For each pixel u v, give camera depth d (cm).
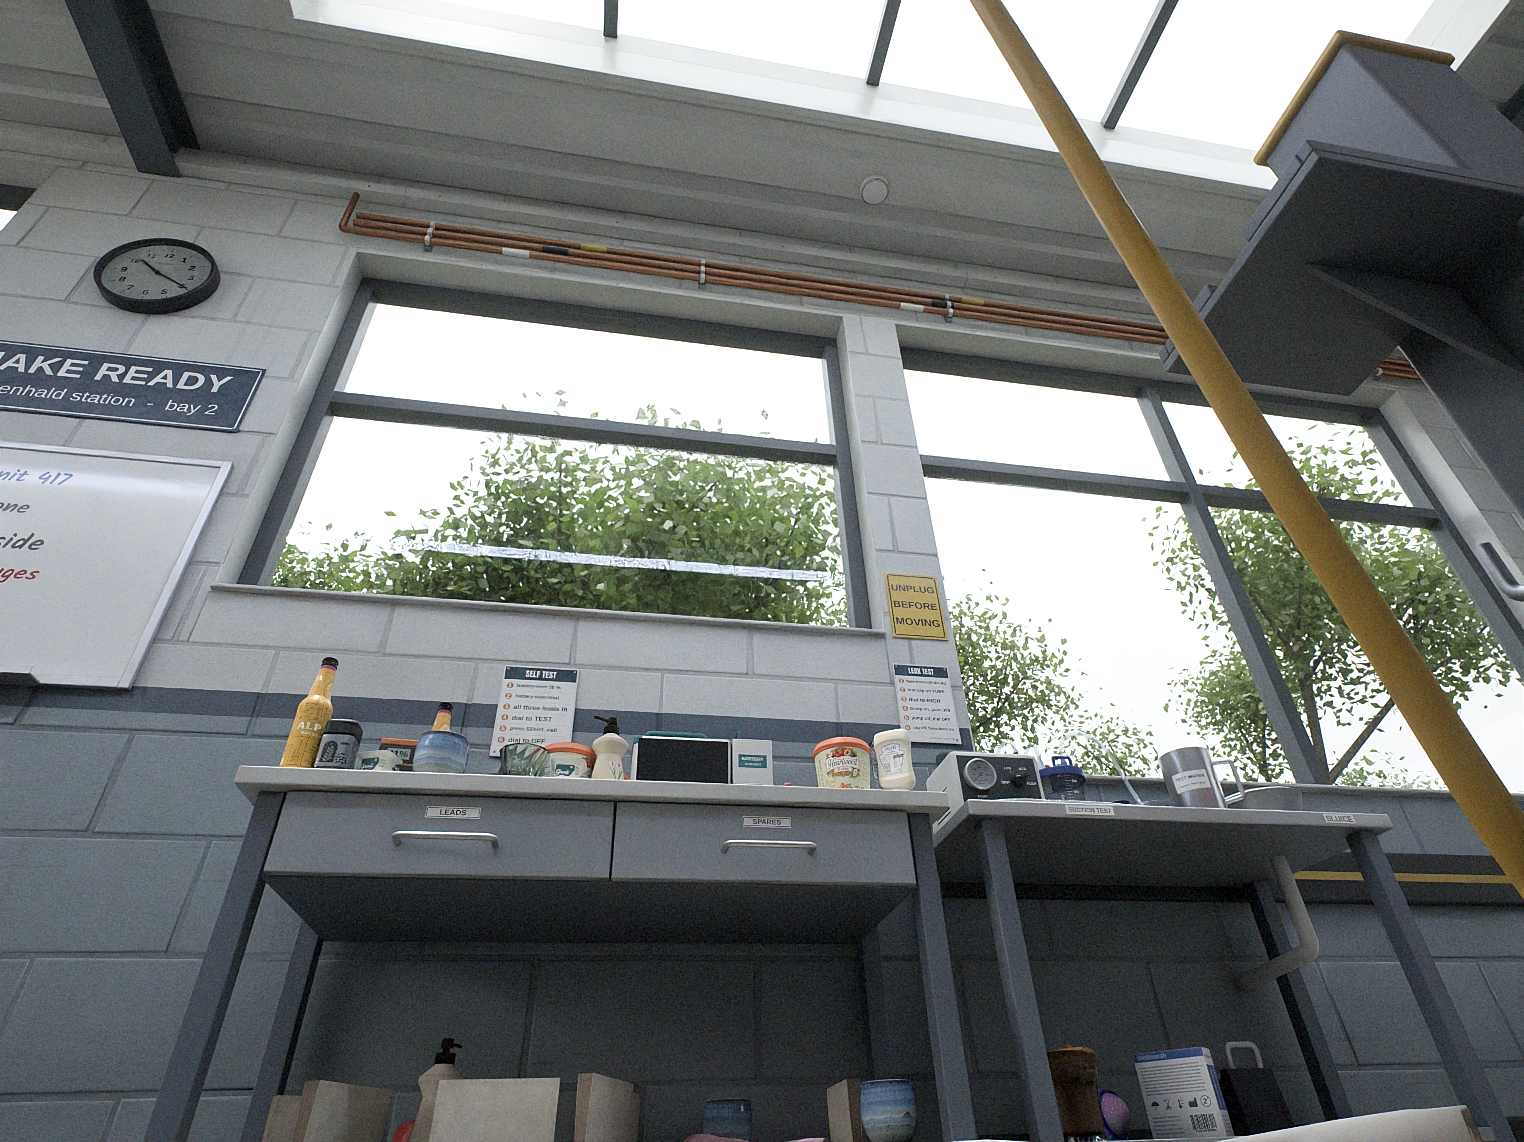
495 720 198.3
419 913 149.9
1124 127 340.1
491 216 309.4
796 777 204.5
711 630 224.5
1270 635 971.5
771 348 320.2
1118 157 322.8
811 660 224.8
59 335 242.4
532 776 143.9
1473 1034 197.9
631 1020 167.8
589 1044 164.0
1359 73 85.5
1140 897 200.1
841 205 332.7
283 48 280.8
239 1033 155.0
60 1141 142.0
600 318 306.5
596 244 313.9
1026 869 187.2
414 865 133.6
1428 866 219.4
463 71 288.4
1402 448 349.7
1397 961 205.3
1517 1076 194.0
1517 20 287.4
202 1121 146.8
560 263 303.4
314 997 160.3
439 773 141.2
